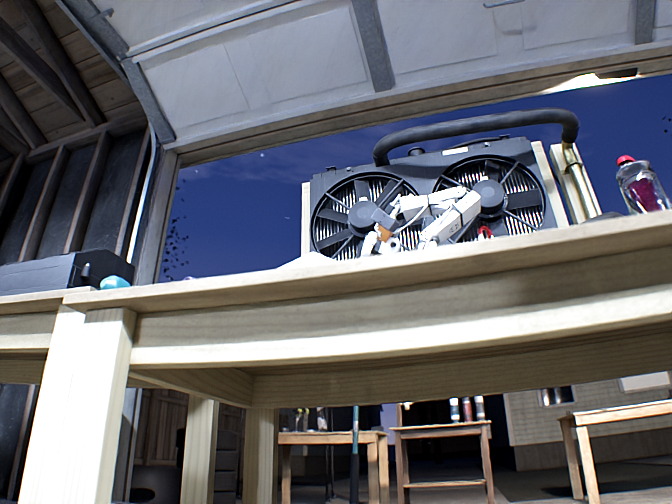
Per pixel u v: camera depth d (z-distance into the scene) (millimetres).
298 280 574
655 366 873
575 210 1059
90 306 694
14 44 2213
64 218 2546
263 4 1789
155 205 2192
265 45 1945
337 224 1221
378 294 596
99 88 2707
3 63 2622
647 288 476
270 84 2063
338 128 2577
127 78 2130
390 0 1750
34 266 963
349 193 1261
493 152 1114
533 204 1035
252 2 1815
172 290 628
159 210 2220
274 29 1893
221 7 1833
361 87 2021
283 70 2011
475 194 809
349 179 1235
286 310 629
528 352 996
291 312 625
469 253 511
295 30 1885
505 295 537
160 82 2119
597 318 482
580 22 1670
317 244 1179
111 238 2307
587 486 3147
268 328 624
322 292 613
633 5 1586
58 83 2533
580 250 500
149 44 1956
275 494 1072
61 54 2501
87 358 655
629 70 1927
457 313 547
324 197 1231
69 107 2611
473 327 531
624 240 477
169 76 2094
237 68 2036
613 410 3329
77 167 2762
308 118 2223
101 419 593
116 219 2367
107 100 2765
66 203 2615
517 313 520
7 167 2805
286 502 4417
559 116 991
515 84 1975
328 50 1925
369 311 588
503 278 548
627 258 502
